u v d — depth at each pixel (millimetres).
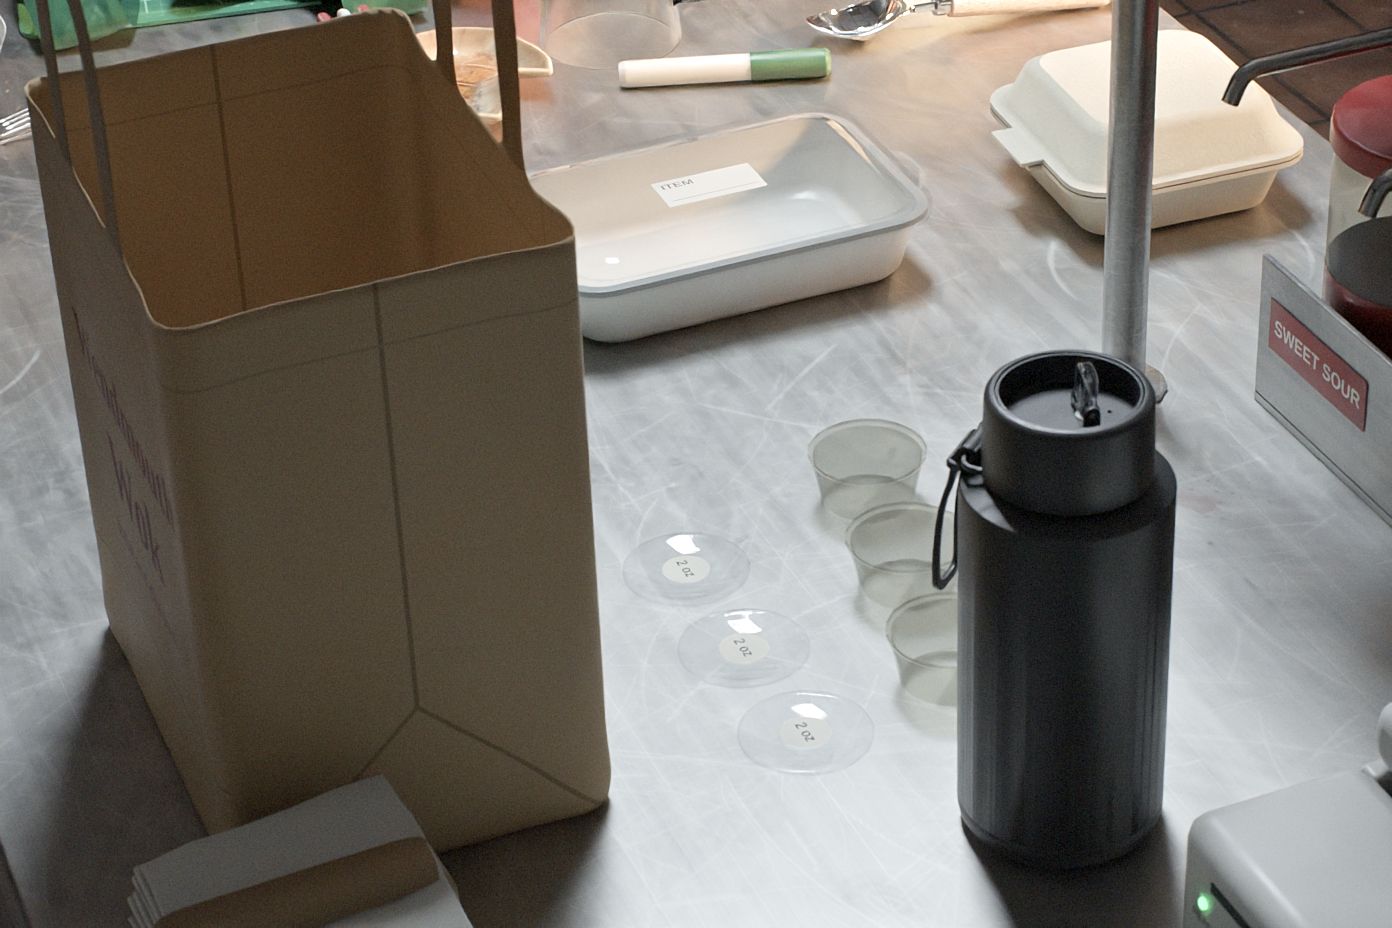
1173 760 1605
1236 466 1813
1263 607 1705
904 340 1935
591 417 1879
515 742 1554
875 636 1698
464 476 1471
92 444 1644
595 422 1875
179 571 1487
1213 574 1731
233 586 1451
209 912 1438
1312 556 1740
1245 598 1712
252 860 1473
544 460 1480
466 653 1518
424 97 1612
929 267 2003
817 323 1954
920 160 2114
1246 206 2035
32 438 1884
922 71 2216
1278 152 2010
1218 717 1632
